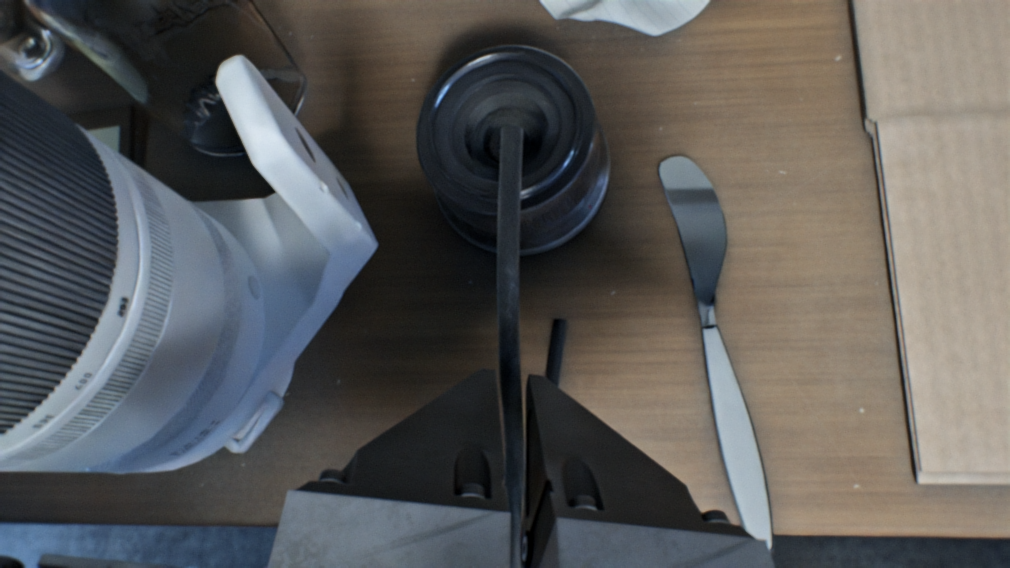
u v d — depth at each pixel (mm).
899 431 317
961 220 327
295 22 399
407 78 383
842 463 316
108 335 195
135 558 1221
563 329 338
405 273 358
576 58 375
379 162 373
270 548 1201
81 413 202
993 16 347
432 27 389
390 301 355
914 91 343
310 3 401
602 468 171
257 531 1210
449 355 346
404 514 144
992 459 303
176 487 345
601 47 375
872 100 345
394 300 355
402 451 165
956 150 334
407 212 365
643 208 353
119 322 197
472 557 140
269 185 377
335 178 262
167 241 221
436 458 165
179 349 227
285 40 397
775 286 337
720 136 357
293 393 350
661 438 327
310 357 353
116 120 391
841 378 324
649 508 159
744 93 361
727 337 334
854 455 316
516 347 196
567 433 183
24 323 166
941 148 335
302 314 282
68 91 404
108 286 191
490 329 347
